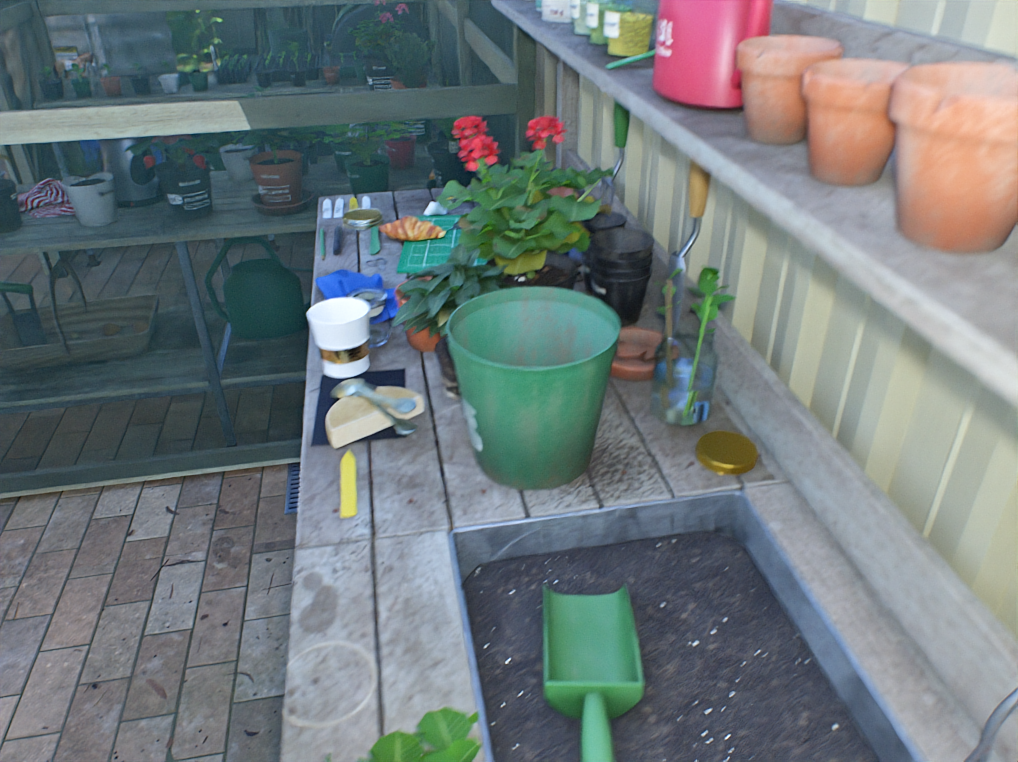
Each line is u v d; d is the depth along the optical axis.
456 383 1.106
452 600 0.811
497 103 1.942
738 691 0.778
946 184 0.474
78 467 2.272
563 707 0.744
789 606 0.857
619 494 0.948
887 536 0.776
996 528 0.739
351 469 0.993
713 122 0.782
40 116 1.776
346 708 0.706
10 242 1.905
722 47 0.776
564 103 1.810
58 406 2.148
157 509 2.264
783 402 0.955
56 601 1.976
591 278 1.293
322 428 1.069
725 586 0.896
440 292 1.034
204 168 2.059
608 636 0.830
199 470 2.341
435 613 0.797
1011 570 0.765
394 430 1.063
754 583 0.898
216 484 2.355
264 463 2.371
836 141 0.593
